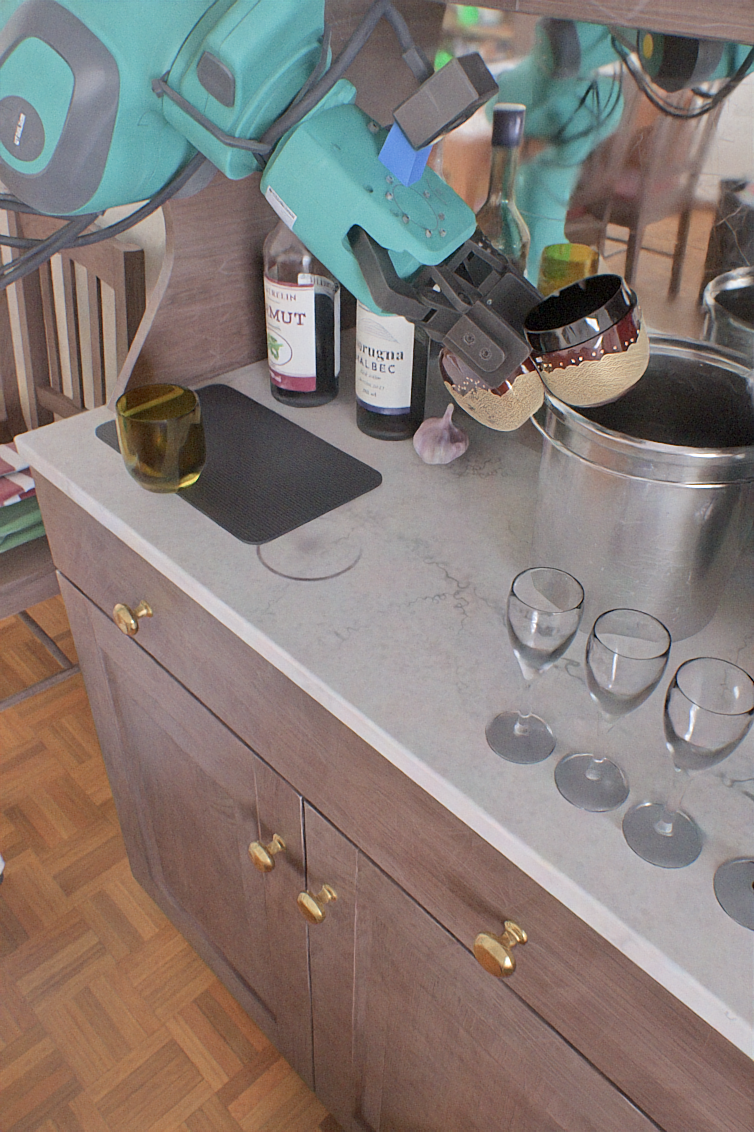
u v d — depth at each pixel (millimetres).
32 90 468
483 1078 763
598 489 629
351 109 488
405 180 473
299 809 806
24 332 1634
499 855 590
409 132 450
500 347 471
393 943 791
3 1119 1212
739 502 622
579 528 660
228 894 1086
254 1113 1226
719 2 398
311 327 939
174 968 1385
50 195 503
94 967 1382
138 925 1439
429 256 458
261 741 804
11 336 1750
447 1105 851
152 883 1350
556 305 518
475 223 520
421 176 495
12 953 1397
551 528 690
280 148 462
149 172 536
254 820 926
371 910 804
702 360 716
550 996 619
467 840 612
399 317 858
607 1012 574
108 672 1073
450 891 661
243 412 980
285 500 845
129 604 906
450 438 888
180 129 484
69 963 1386
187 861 1158
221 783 939
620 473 594
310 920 815
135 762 1159
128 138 498
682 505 611
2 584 1403
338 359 992
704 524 624
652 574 653
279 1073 1268
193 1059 1280
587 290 512
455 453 897
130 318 1336
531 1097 710
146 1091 1245
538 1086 701
